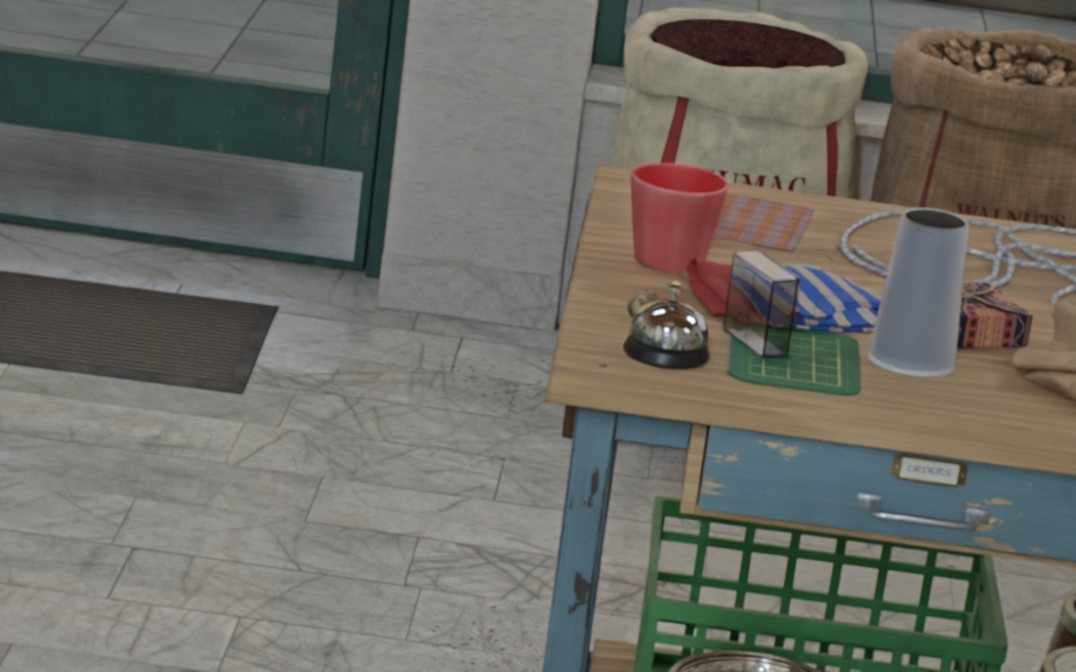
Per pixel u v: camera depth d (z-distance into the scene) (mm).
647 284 3315
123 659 4117
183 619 4251
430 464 4882
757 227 3553
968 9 8362
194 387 5068
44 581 4312
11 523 4482
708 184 3401
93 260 5585
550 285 5506
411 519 4668
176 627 4225
